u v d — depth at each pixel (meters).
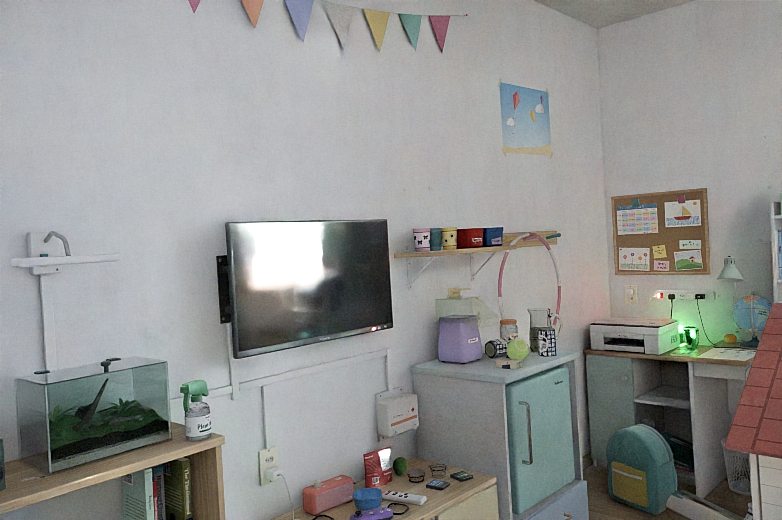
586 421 3.974
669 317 4.018
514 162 3.463
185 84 2.061
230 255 2.023
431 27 2.976
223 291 2.132
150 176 1.966
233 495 2.148
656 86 3.997
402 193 2.800
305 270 2.236
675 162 3.946
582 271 3.995
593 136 4.151
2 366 1.668
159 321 1.974
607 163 4.226
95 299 1.838
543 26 3.721
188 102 2.066
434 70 2.984
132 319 1.914
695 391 3.390
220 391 2.103
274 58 2.318
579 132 4.013
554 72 3.802
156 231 1.975
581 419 3.929
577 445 2.913
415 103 2.879
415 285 2.846
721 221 3.794
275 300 2.139
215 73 2.141
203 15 2.116
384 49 2.741
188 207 2.055
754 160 3.667
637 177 4.102
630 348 3.725
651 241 4.051
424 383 2.737
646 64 4.031
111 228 1.876
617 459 3.391
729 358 3.259
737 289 3.759
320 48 2.479
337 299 2.340
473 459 2.588
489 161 3.291
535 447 2.638
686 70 3.879
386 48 2.750
